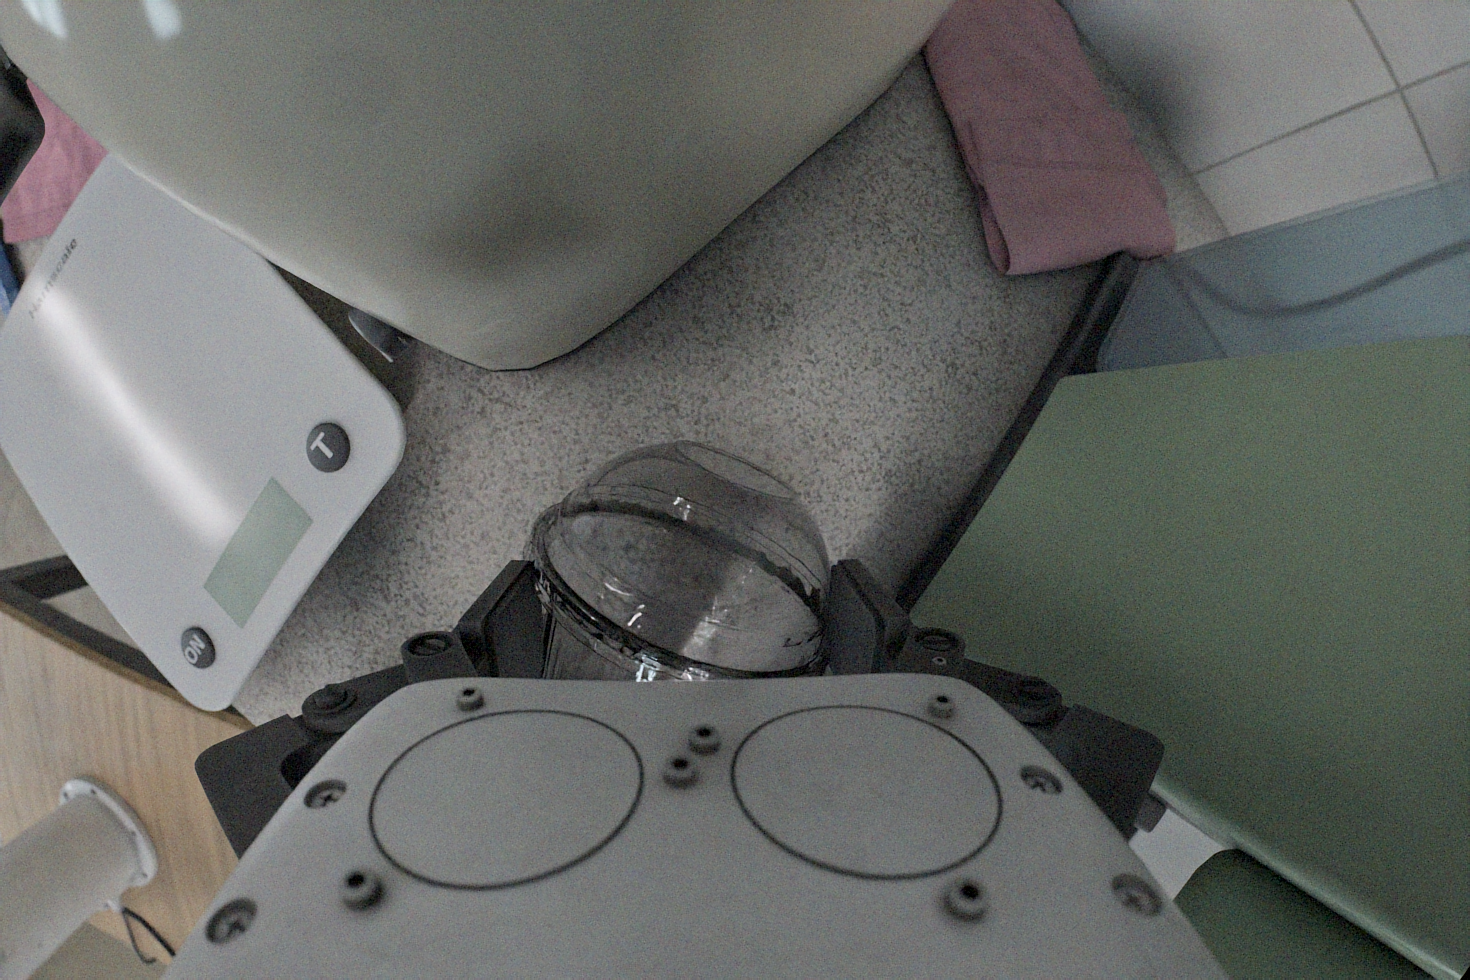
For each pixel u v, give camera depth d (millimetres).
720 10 62
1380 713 51
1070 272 238
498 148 59
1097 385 185
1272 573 87
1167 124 243
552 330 147
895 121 219
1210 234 259
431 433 193
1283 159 197
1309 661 69
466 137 54
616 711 66
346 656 190
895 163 219
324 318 183
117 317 140
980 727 62
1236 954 60
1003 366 233
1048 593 148
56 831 205
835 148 214
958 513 219
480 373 196
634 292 170
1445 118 106
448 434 195
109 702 270
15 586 288
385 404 164
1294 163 193
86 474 140
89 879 205
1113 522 141
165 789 281
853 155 216
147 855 267
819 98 133
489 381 196
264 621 158
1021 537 175
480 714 63
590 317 160
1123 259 220
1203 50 189
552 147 67
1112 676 110
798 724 64
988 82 217
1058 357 222
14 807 238
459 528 197
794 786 51
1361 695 56
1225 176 237
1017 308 233
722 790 50
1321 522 81
